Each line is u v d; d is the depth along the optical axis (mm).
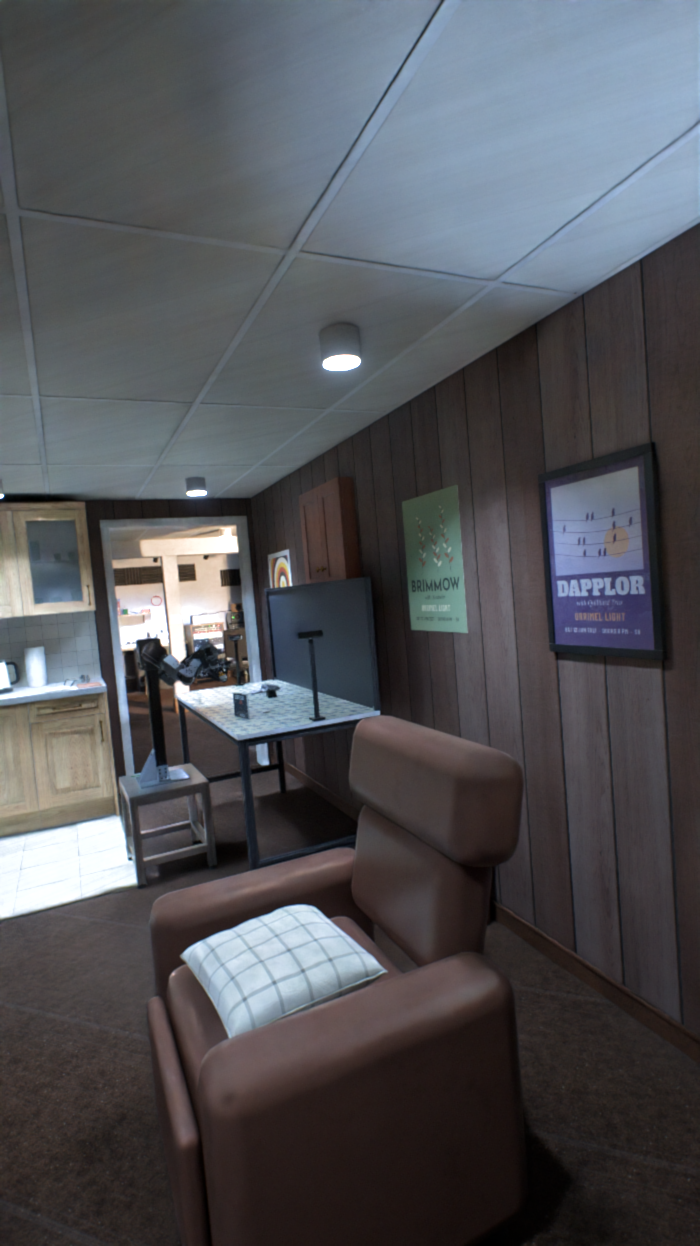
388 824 1709
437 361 2388
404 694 3163
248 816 2823
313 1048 1148
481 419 2395
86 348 2006
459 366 2453
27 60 948
